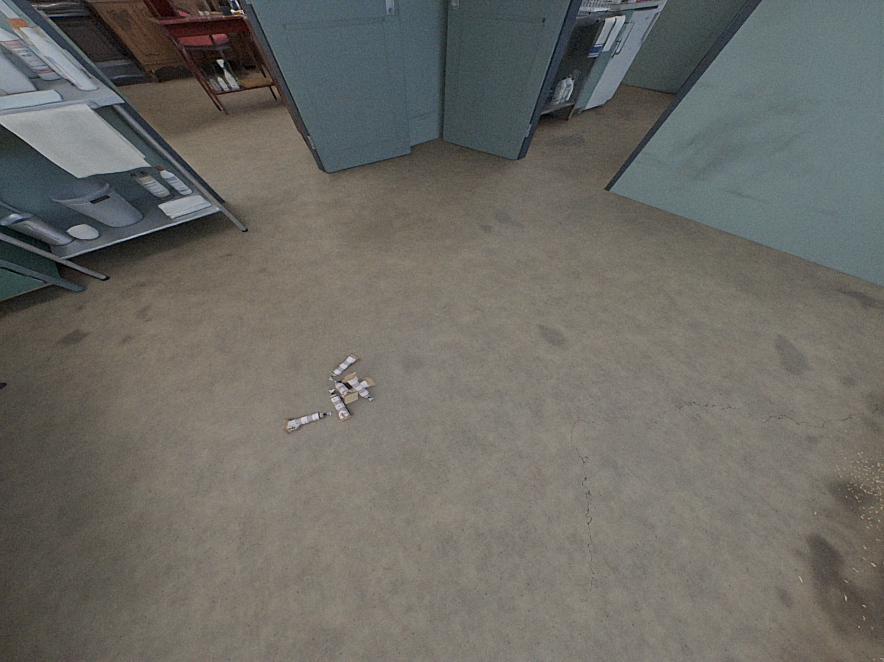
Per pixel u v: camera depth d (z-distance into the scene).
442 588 0.735
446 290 1.395
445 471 0.903
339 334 1.233
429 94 2.177
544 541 0.794
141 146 1.438
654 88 3.455
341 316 1.295
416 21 1.729
